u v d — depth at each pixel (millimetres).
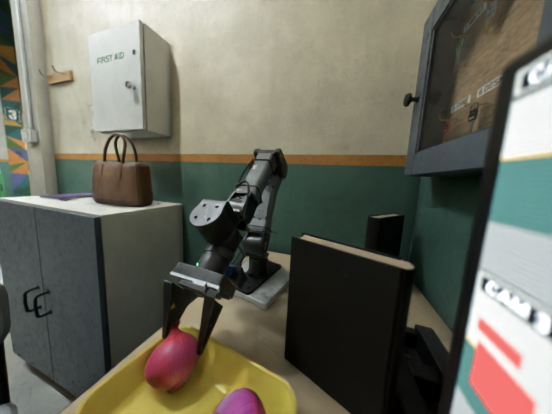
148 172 837
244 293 476
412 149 490
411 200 637
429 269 518
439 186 505
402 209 648
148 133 894
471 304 123
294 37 708
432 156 385
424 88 456
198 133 896
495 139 116
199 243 962
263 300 455
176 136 942
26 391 851
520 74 102
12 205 794
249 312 435
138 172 794
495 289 106
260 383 260
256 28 752
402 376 265
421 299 519
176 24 875
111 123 873
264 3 732
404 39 599
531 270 88
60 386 877
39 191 1317
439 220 491
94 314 672
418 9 580
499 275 104
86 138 1179
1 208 832
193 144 912
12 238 826
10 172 3197
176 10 867
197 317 412
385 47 618
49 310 776
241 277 399
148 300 831
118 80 829
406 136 624
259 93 776
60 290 734
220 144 862
